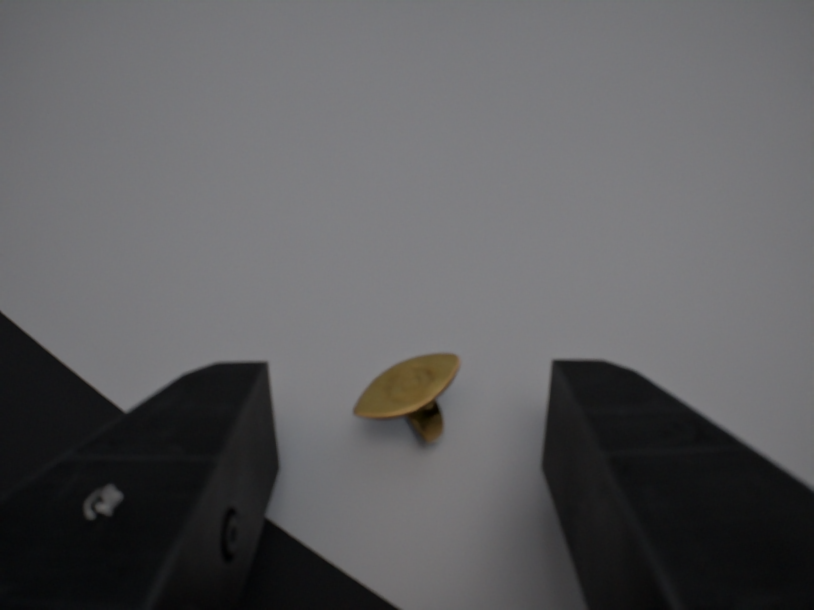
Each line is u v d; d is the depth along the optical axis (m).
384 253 0.170
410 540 0.122
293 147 0.201
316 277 0.166
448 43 0.235
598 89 0.211
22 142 0.218
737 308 0.151
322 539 0.123
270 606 0.115
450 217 0.176
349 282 0.164
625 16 0.243
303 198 0.186
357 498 0.128
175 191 0.192
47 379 0.151
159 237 0.180
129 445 0.086
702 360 0.142
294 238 0.176
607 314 0.152
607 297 0.156
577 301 0.155
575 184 0.182
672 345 0.145
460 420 0.138
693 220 0.170
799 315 0.148
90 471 0.079
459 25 0.244
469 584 0.116
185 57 0.245
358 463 0.133
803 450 0.126
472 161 0.191
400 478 0.130
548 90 0.212
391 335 0.153
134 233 0.182
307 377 0.147
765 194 0.175
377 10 0.256
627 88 0.211
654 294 0.155
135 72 0.241
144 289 0.168
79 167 0.205
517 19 0.244
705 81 0.212
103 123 0.220
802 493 0.073
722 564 0.062
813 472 0.123
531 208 0.177
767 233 0.165
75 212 0.190
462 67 0.224
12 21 0.289
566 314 0.153
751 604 0.056
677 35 0.232
